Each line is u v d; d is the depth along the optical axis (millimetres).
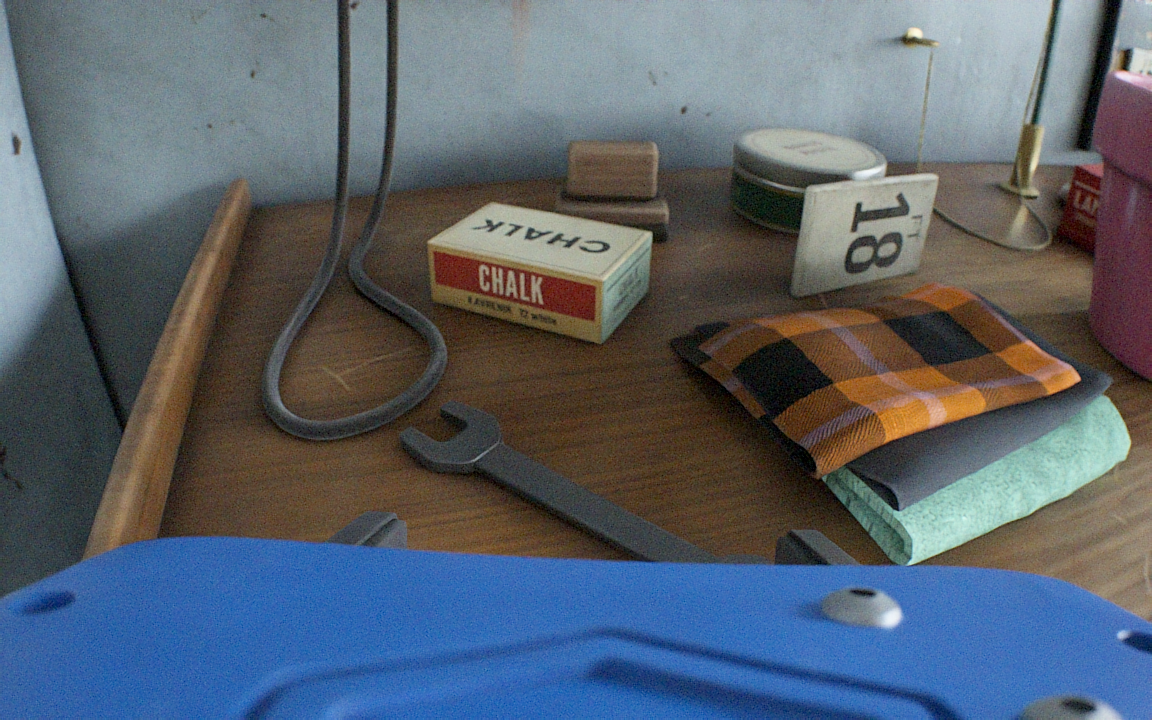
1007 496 209
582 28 445
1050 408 230
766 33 477
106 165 402
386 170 387
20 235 340
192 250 448
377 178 461
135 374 480
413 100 441
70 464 378
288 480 231
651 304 337
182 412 248
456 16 420
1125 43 539
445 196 453
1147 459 243
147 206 424
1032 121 485
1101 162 627
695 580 60
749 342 276
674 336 313
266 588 51
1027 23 522
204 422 255
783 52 488
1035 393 234
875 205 336
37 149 381
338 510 221
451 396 274
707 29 466
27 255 348
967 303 290
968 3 501
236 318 321
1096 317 316
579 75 461
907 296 314
